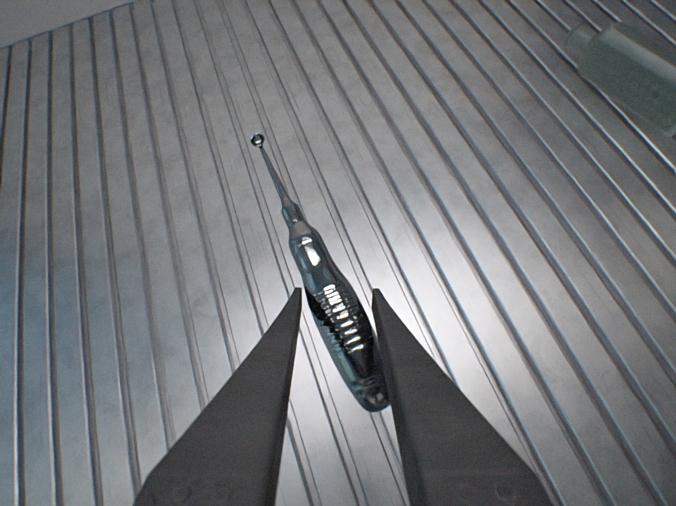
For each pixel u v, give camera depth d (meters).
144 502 0.085
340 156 0.458
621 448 0.304
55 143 0.499
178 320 0.376
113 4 0.617
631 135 0.418
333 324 0.180
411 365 0.136
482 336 0.342
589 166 0.406
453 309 0.367
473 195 0.406
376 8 0.561
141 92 0.524
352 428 0.320
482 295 0.358
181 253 0.408
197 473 0.092
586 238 0.372
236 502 0.085
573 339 0.333
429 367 0.135
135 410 0.342
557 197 0.394
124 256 0.413
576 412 0.308
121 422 0.339
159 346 0.378
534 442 0.302
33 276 0.414
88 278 0.406
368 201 0.415
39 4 0.576
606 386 0.314
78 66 0.565
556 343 0.333
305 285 0.193
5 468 0.330
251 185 0.437
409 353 0.143
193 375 0.352
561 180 0.402
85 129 0.504
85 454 0.330
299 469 0.311
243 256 0.413
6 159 0.496
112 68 0.554
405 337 0.153
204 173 0.451
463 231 0.388
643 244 0.364
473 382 0.326
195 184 0.461
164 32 0.579
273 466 0.098
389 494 0.297
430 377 0.130
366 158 0.438
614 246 0.366
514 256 0.371
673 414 0.300
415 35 0.521
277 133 0.467
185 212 0.430
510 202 0.407
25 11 0.577
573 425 0.305
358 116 0.468
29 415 0.349
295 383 0.340
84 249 0.422
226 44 0.551
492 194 0.403
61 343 0.377
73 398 0.352
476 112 0.452
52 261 0.430
